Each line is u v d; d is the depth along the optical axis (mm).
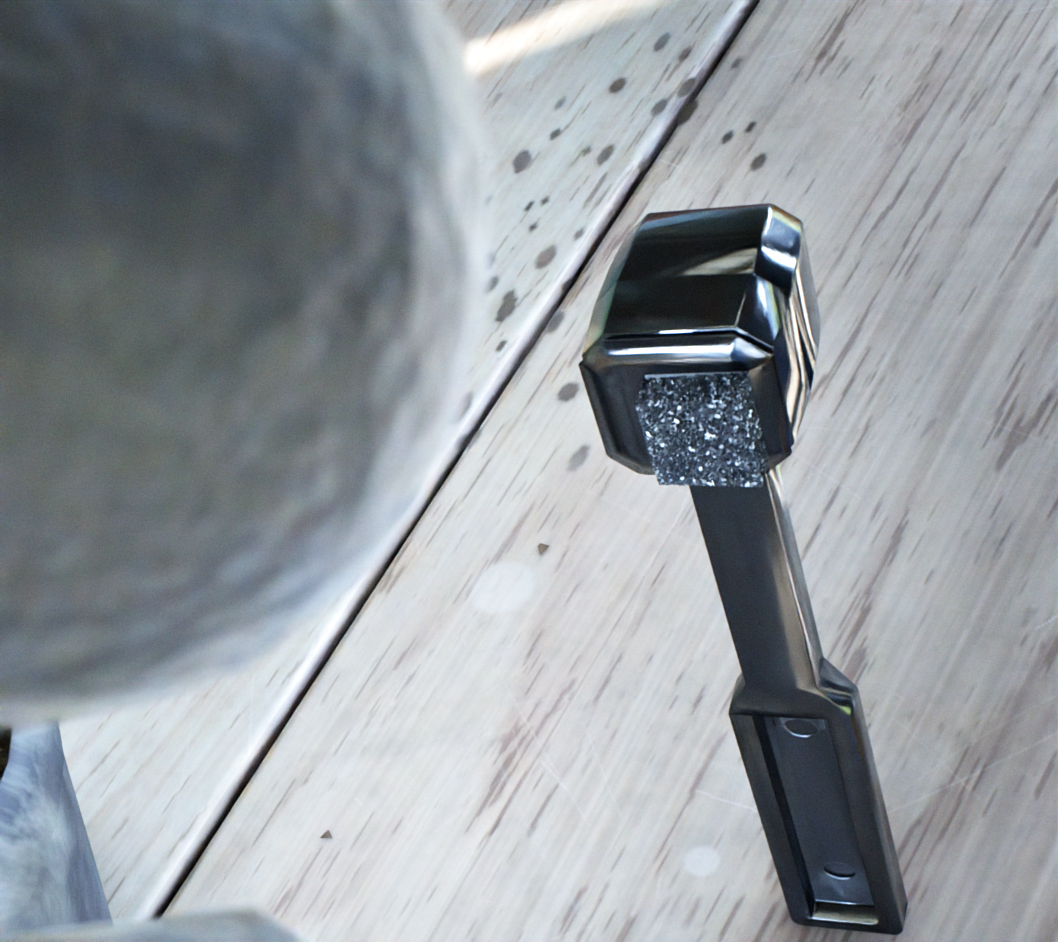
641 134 417
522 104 437
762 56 417
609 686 339
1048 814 298
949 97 391
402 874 332
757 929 304
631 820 322
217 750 362
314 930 332
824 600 334
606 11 444
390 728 351
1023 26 395
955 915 294
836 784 276
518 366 396
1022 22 395
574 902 317
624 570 352
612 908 314
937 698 316
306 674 367
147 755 368
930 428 347
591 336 217
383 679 358
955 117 387
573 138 424
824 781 276
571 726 337
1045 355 347
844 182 388
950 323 358
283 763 355
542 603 355
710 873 312
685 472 218
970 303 359
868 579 333
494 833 330
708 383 210
